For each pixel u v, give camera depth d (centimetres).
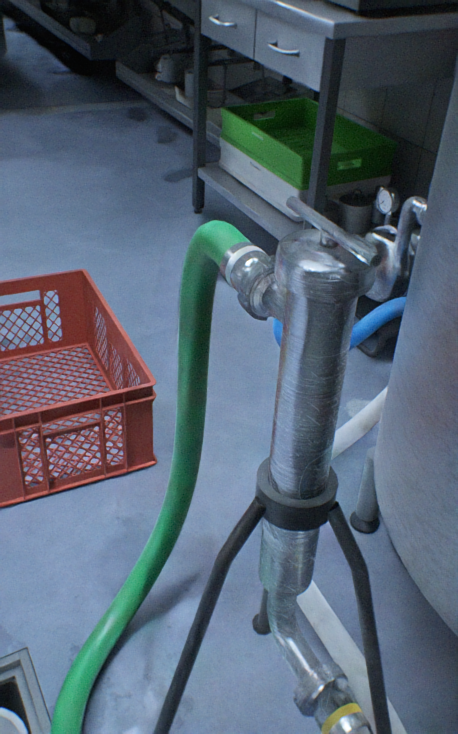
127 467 180.7
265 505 92.5
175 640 145.6
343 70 217.5
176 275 267.8
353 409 208.1
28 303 212.3
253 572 159.7
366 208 251.6
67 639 144.8
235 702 136.1
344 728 96.1
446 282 110.2
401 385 131.0
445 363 112.1
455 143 107.9
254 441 194.7
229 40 256.2
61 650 142.9
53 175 339.0
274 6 223.4
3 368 215.1
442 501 118.2
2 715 138.9
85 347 225.8
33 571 157.4
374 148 260.0
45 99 431.0
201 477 182.6
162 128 402.2
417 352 122.3
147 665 141.1
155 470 183.8
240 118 279.6
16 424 161.3
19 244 281.0
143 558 142.6
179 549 163.8
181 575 158.1
